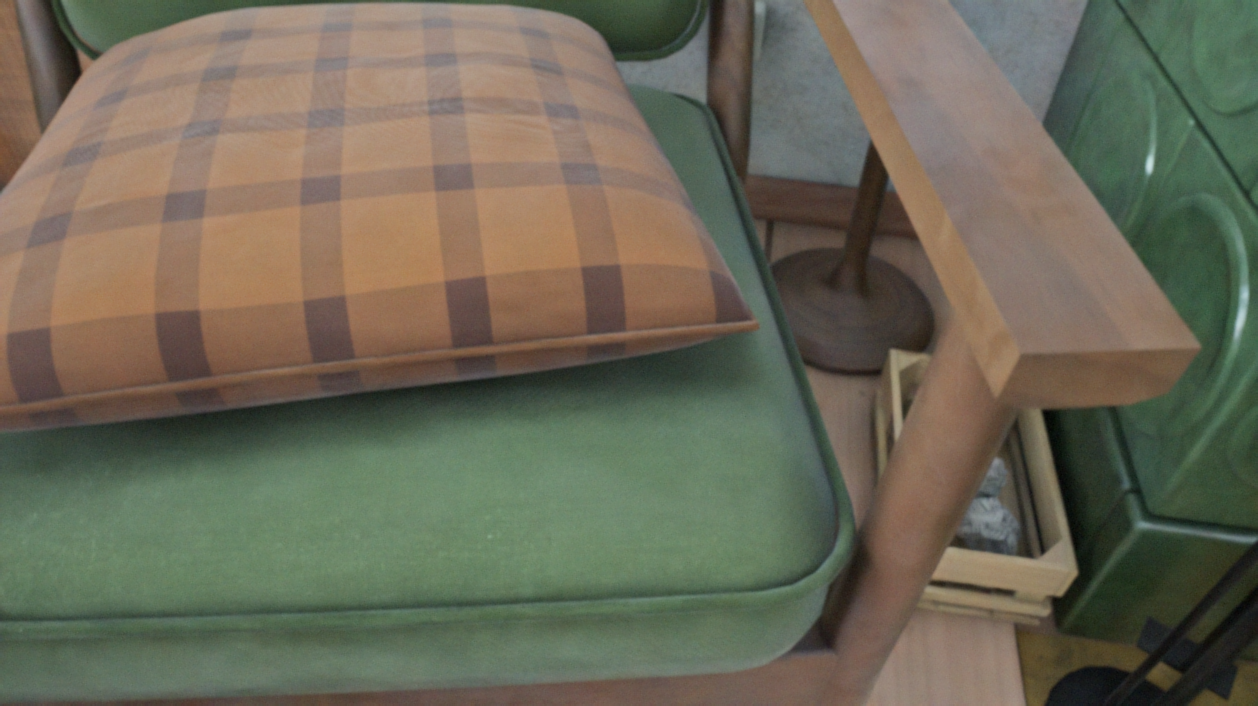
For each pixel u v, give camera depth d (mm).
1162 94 766
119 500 365
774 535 377
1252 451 625
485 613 353
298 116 424
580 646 382
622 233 389
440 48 489
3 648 355
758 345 470
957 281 270
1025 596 806
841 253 1206
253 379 361
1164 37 777
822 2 399
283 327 357
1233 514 678
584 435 398
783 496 388
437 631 368
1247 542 684
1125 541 710
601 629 376
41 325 340
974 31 1082
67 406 347
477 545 363
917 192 299
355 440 392
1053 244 267
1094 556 759
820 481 410
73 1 666
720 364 445
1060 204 282
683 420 410
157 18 668
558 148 418
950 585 844
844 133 1211
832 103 1183
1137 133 809
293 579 355
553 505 372
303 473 378
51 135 444
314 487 374
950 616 832
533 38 527
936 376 312
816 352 1075
